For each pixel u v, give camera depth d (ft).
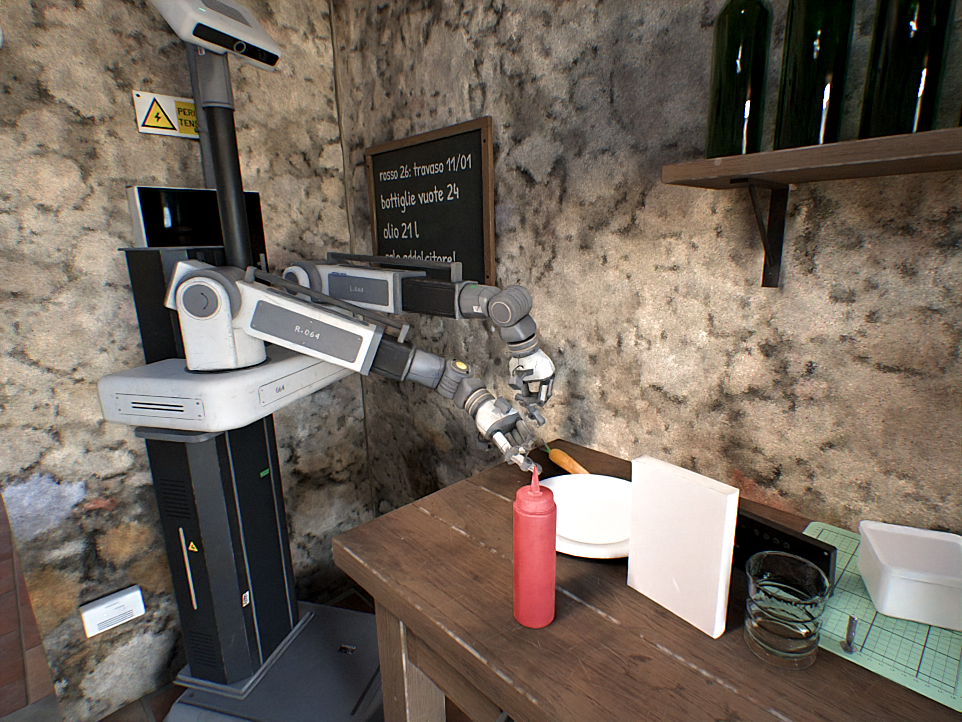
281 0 4.957
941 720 1.662
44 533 4.359
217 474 3.753
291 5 5.033
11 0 3.735
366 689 4.106
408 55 4.618
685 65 2.936
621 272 3.454
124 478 4.711
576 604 2.226
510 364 3.344
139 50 4.289
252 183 5.066
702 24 2.828
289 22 5.051
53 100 3.981
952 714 1.681
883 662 1.872
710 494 1.931
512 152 3.951
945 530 2.479
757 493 3.069
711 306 3.081
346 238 5.821
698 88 2.918
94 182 4.221
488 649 1.992
